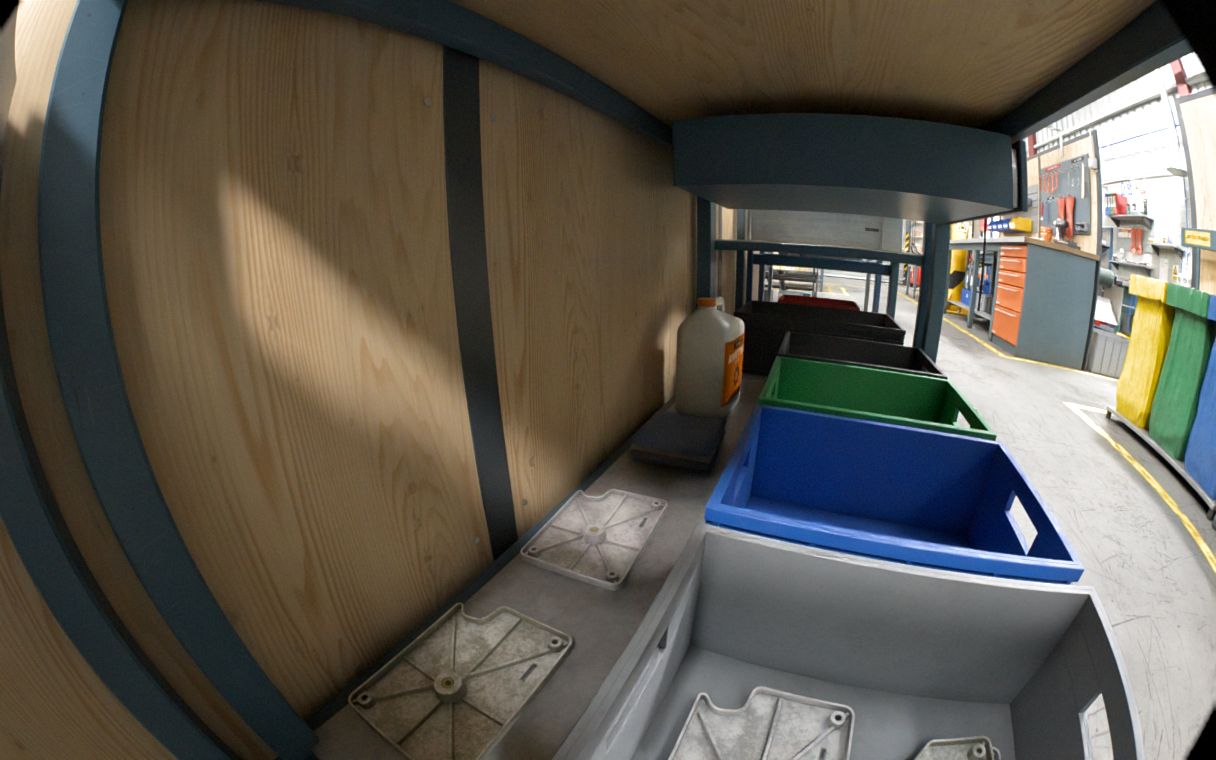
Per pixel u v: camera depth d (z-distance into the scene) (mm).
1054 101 245
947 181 486
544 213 592
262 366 289
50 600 98
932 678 273
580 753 175
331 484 361
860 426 547
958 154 459
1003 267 2386
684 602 324
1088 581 459
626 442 920
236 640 224
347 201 330
